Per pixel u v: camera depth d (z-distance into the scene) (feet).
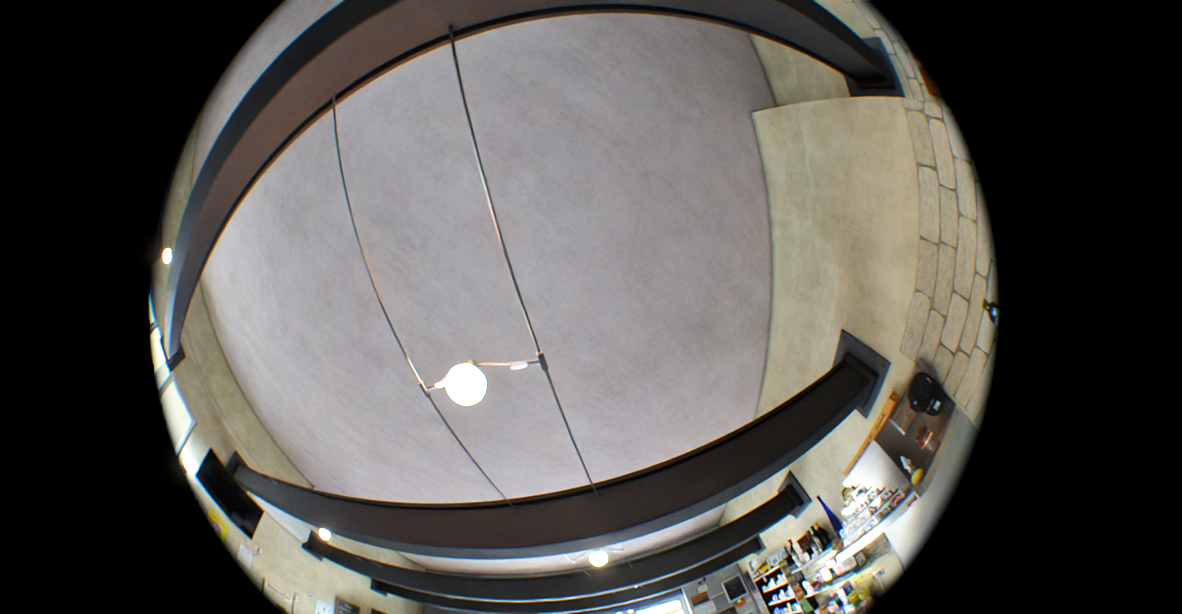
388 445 5.754
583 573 4.763
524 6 1.112
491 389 5.416
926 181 0.866
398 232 4.105
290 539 3.168
